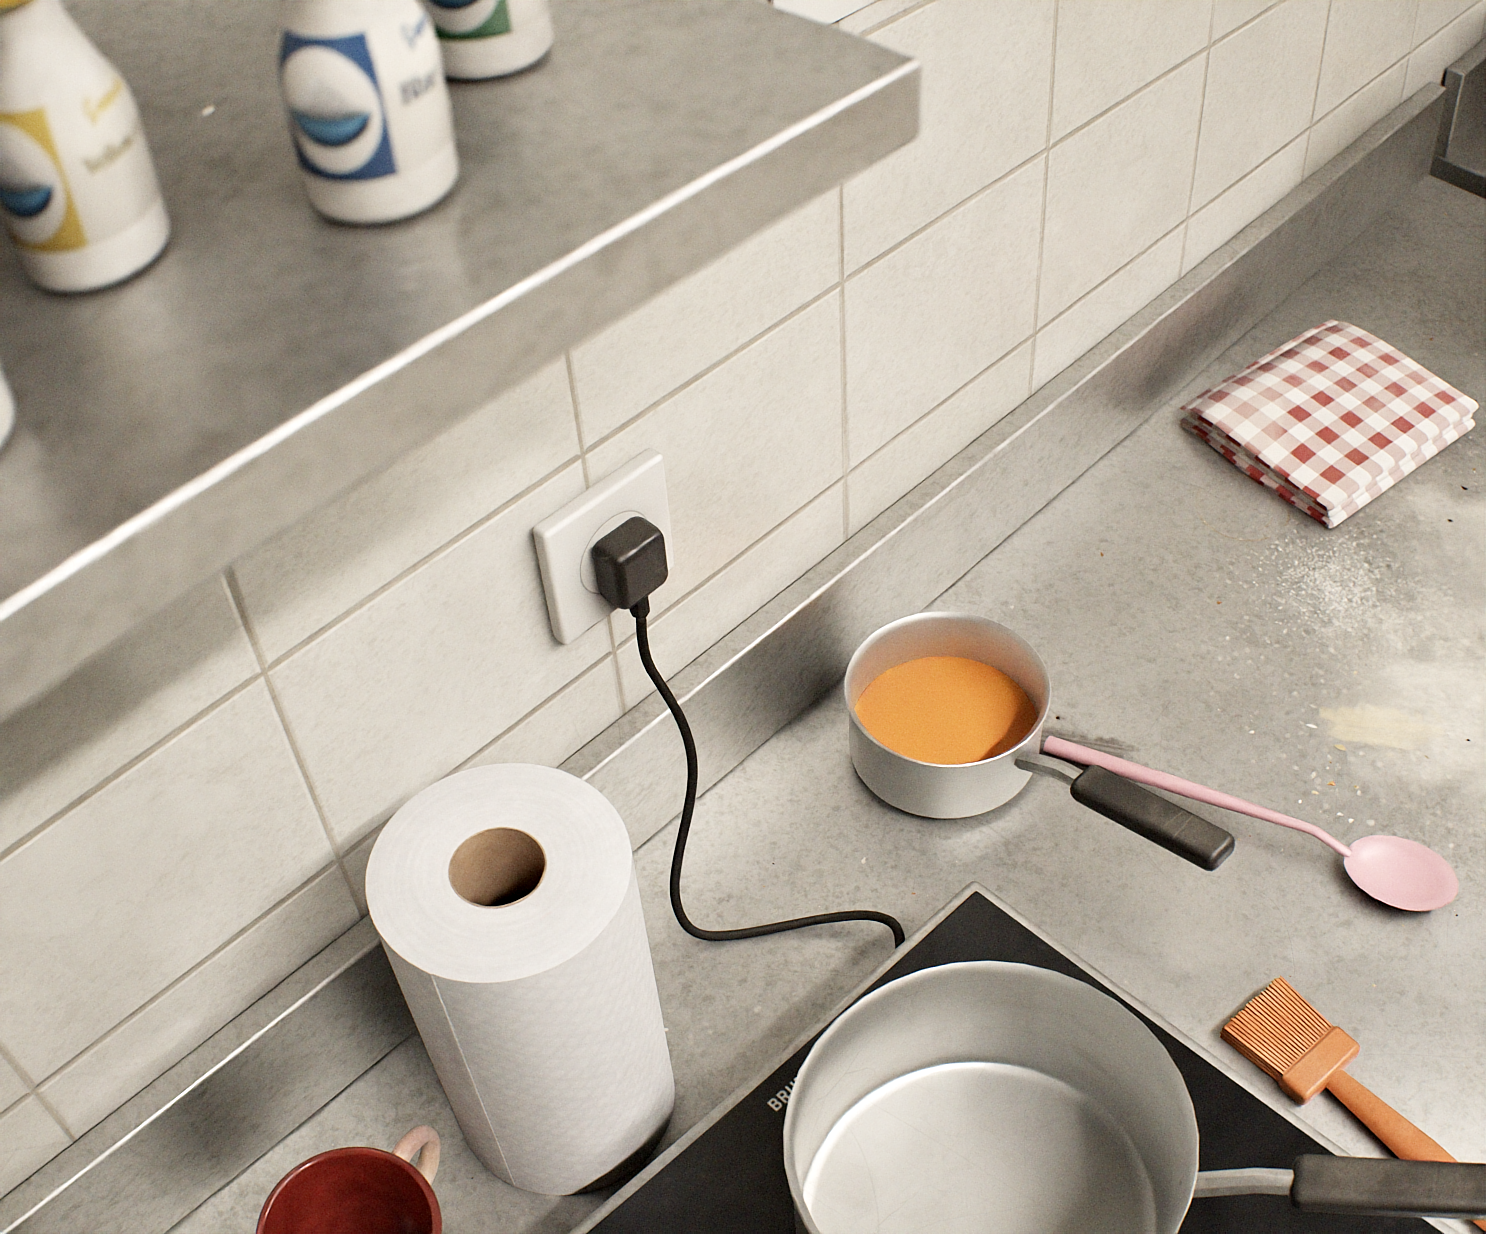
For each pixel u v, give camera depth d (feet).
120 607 1.021
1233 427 4.114
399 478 2.488
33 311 1.174
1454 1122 2.852
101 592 1.003
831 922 3.236
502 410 2.584
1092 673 3.686
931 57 2.952
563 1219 2.842
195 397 1.085
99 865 2.395
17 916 2.313
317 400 1.075
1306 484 3.980
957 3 2.928
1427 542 3.921
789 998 3.146
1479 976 3.067
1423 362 4.418
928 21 2.892
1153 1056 2.438
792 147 1.295
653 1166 2.700
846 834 3.413
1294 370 4.255
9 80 1.069
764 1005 3.138
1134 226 3.875
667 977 3.192
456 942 2.384
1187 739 3.537
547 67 1.384
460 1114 2.777
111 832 2.383
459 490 2.601
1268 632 3.743
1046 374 3.903
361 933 2.907
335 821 2.765
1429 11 4.671
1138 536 3.985
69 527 1.000
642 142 1.284
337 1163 2.639
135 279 1.193
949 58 2.995
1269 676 3.649
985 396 3.730
